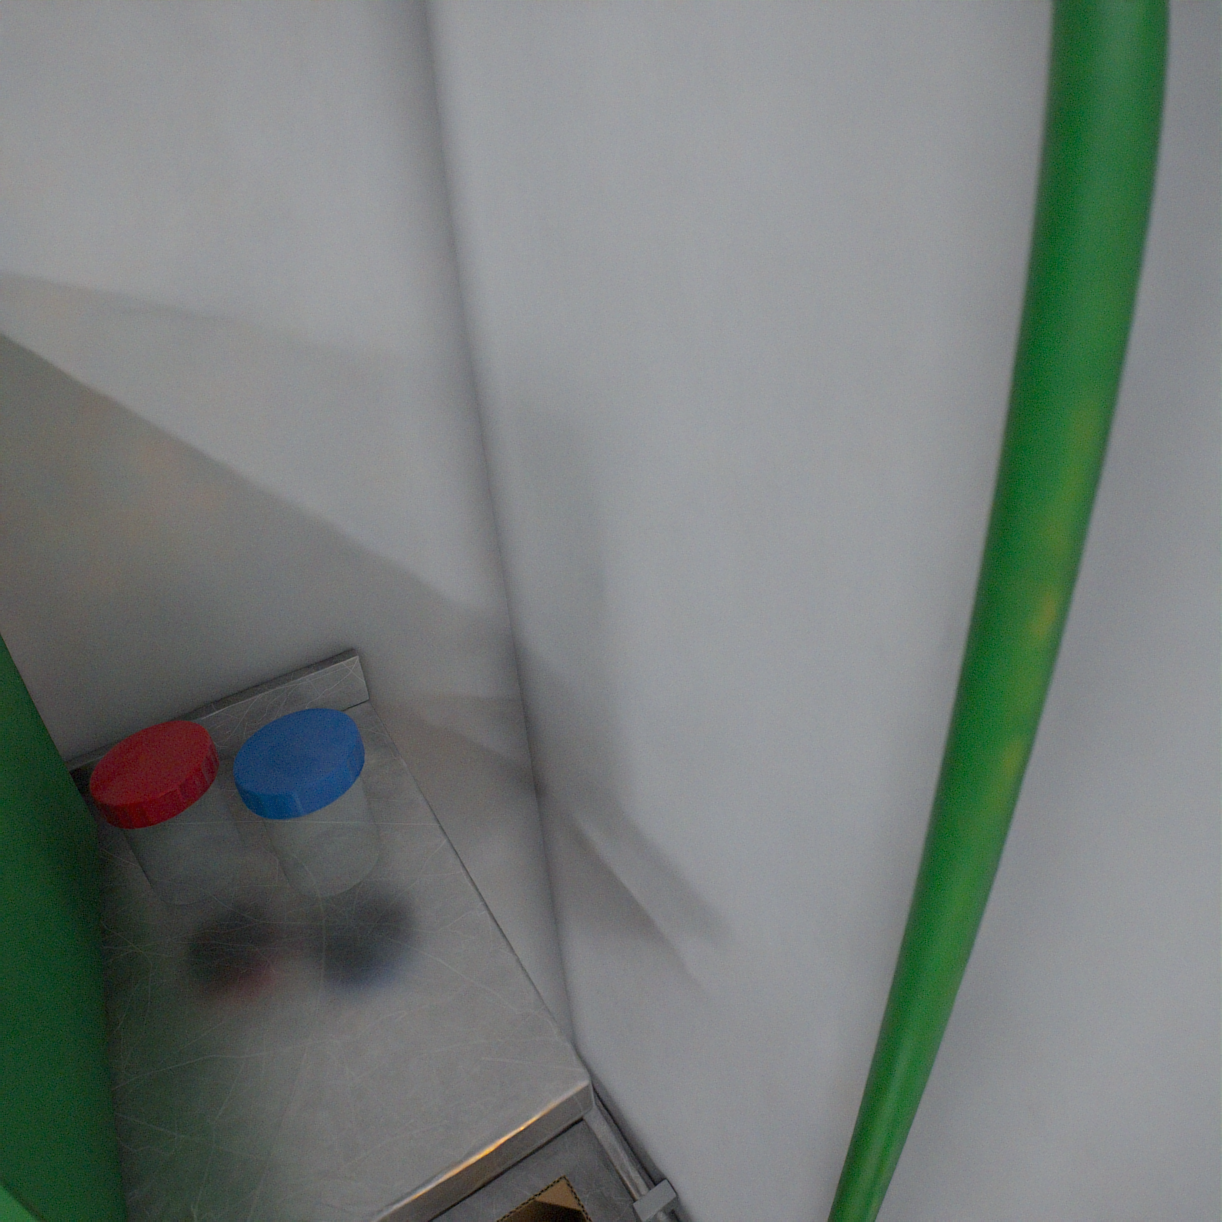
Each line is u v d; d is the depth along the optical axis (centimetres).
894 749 25.6
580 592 44.4
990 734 17.4
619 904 55.8
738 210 24.0
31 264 32.7
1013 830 22.1
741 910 39.2
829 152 20.3
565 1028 83.0
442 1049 30.3
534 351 39.8
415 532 50.3
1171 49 12.2
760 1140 46.8
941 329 19.2
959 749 18.3
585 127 29.6
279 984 33.2
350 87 37.9
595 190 30.5
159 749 36.4
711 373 27.9
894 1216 34.9
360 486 47.0
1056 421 13.7
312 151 38.2
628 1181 70.3
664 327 29.5
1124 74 10.7
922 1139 30.9
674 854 44.3
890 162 18.7
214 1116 27.9
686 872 43.7
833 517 24.8
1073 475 14.0
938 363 19.6
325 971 33.7
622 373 33.1
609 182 29.5
